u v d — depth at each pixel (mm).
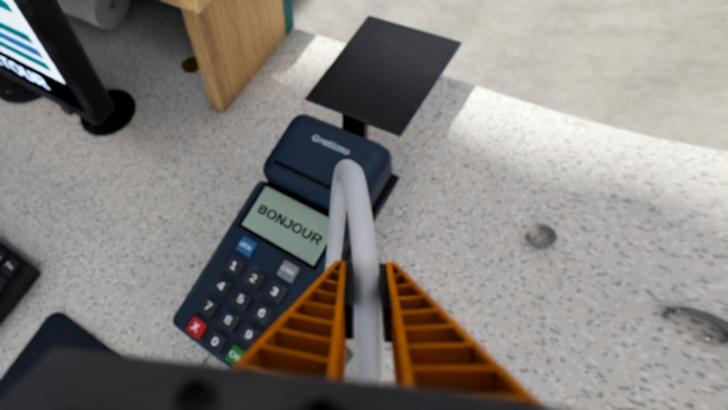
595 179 476
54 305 550
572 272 441
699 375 399
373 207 446
